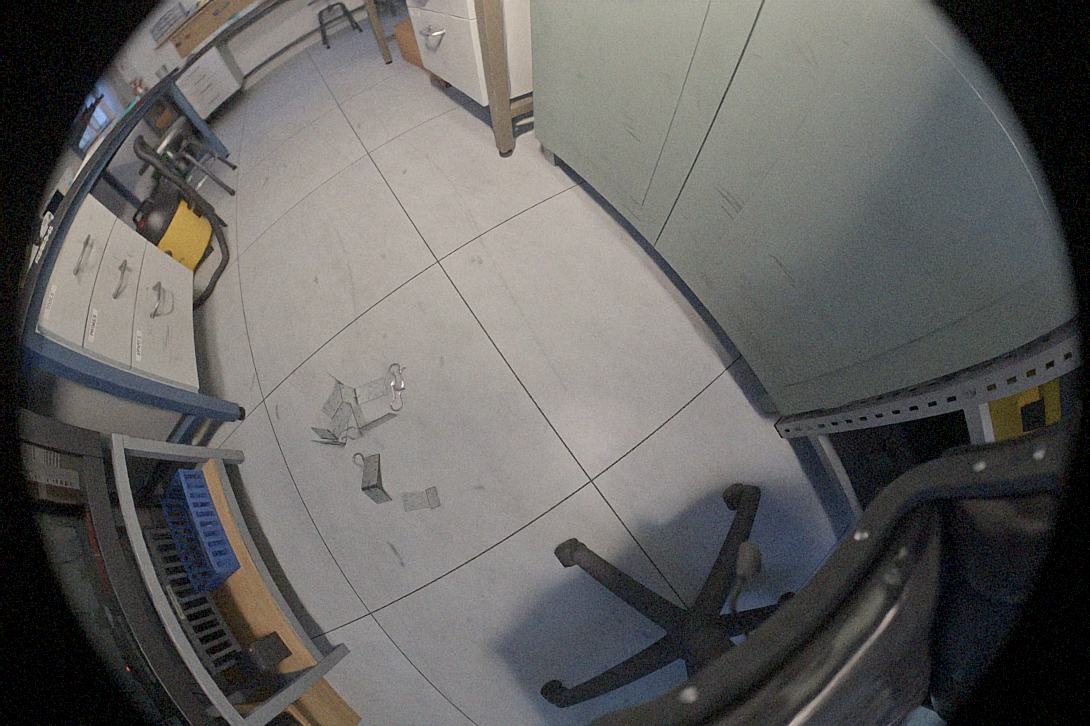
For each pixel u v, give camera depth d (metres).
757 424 0.645
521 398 0.660
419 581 0.568
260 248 0.770
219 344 0.693
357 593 0.552
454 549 0.588
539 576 0.576
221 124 1.133
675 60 0.283
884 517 0.156
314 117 0.952
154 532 0.321
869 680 0.071
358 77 1.029
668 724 0.123
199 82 0.652
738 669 0.140
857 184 0.204
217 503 0.462
